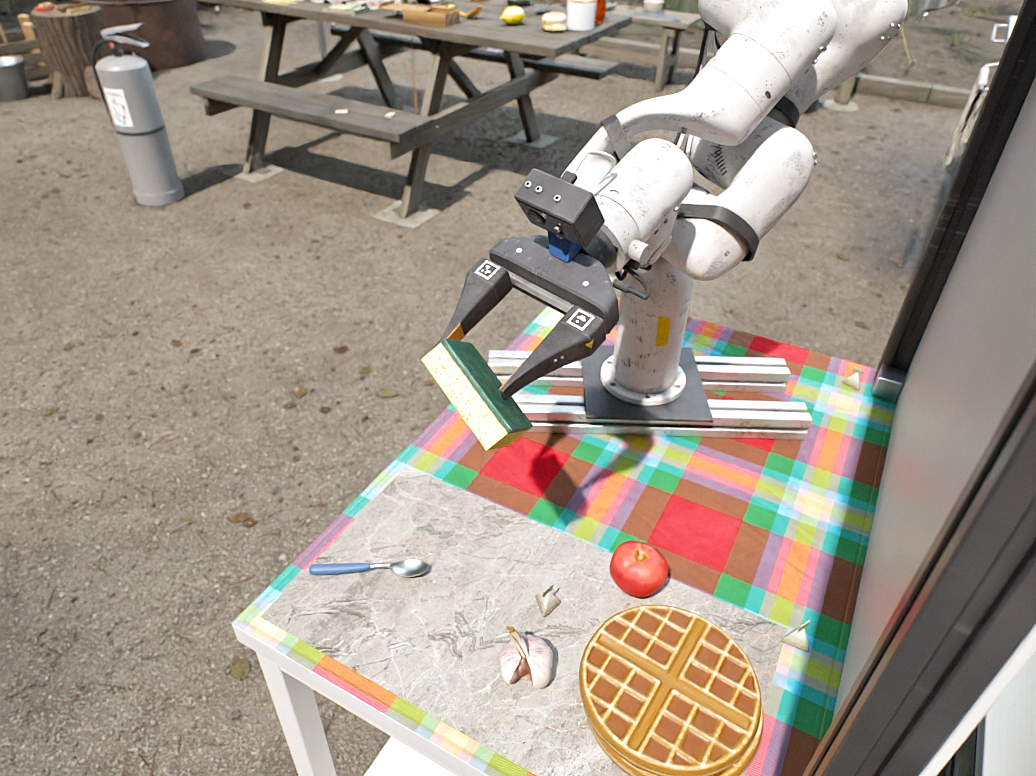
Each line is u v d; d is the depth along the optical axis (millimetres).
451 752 690
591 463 1009
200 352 2433
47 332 2510
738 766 665
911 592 364
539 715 719
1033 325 482
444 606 818
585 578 852
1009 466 278
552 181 620
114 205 3348
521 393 1131
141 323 2566
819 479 992
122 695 1474
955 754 739
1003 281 632
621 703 692
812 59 752
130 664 1529
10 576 1700
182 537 1803
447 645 779
